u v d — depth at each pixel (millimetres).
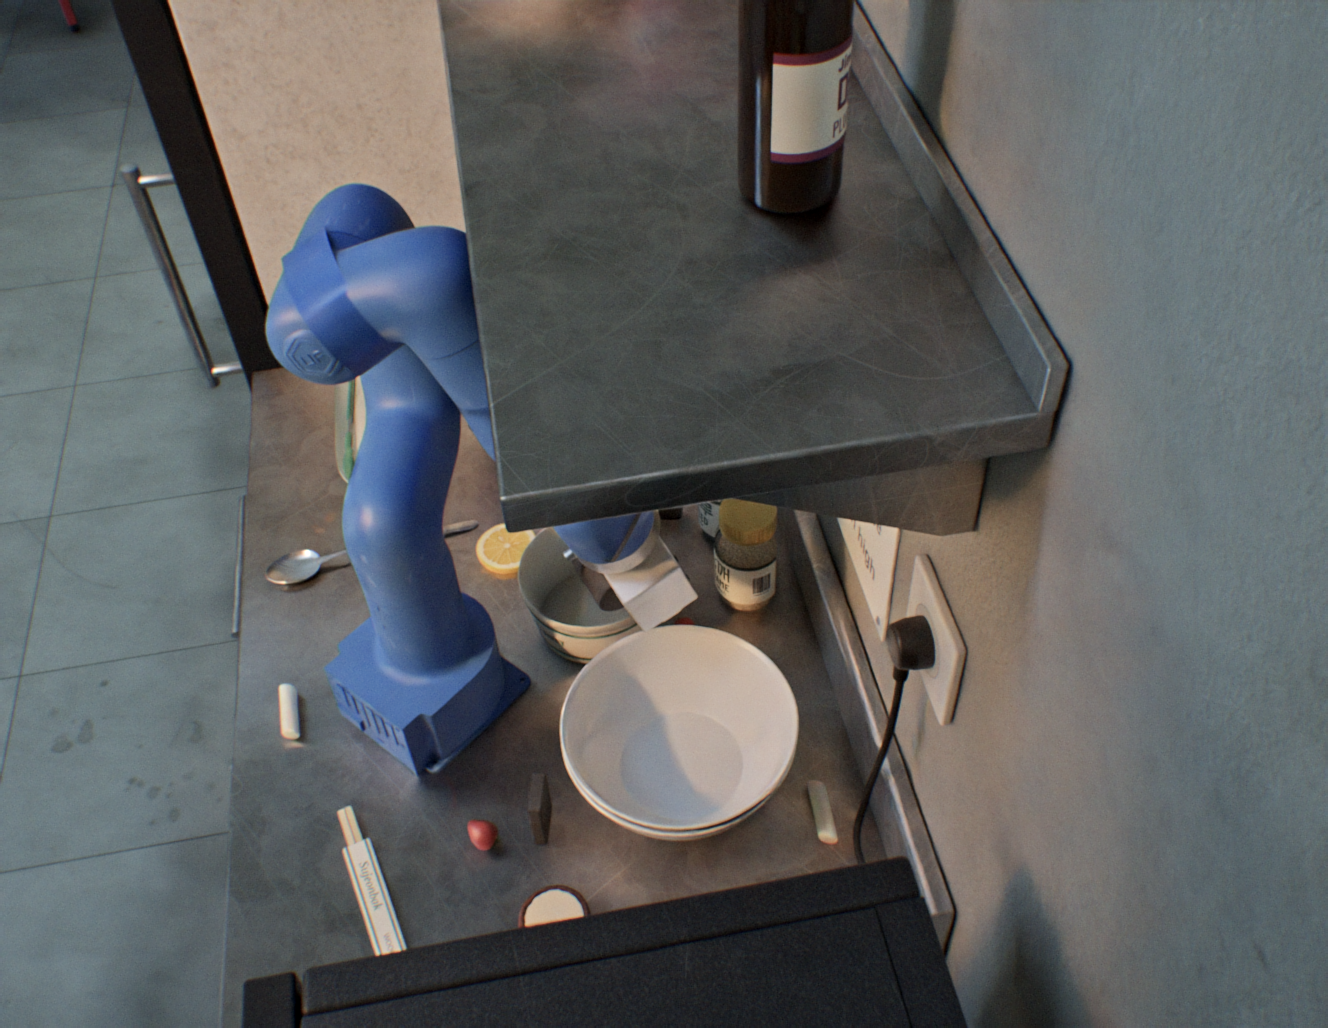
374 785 1172
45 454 2777
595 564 1050
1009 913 871
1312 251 435
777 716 1128
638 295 732
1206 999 600
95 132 3639
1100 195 580
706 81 885
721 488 653
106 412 2859
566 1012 730
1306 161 431
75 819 2183
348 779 1177
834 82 720
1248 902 547
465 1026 727
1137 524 594
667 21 943
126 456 2764
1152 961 653
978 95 703
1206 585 540
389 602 1079
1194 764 575
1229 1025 581
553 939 759
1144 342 561
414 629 1106
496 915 1085
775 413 664
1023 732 789
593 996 736
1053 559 700
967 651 874
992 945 921
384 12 1325
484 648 1175
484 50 924
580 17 951
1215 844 568
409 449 1055
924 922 758
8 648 2431
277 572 1342
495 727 1209
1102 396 610
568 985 740
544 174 817
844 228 768
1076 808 722
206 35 1310
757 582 1249
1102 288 592
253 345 1591
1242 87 460
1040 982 830
